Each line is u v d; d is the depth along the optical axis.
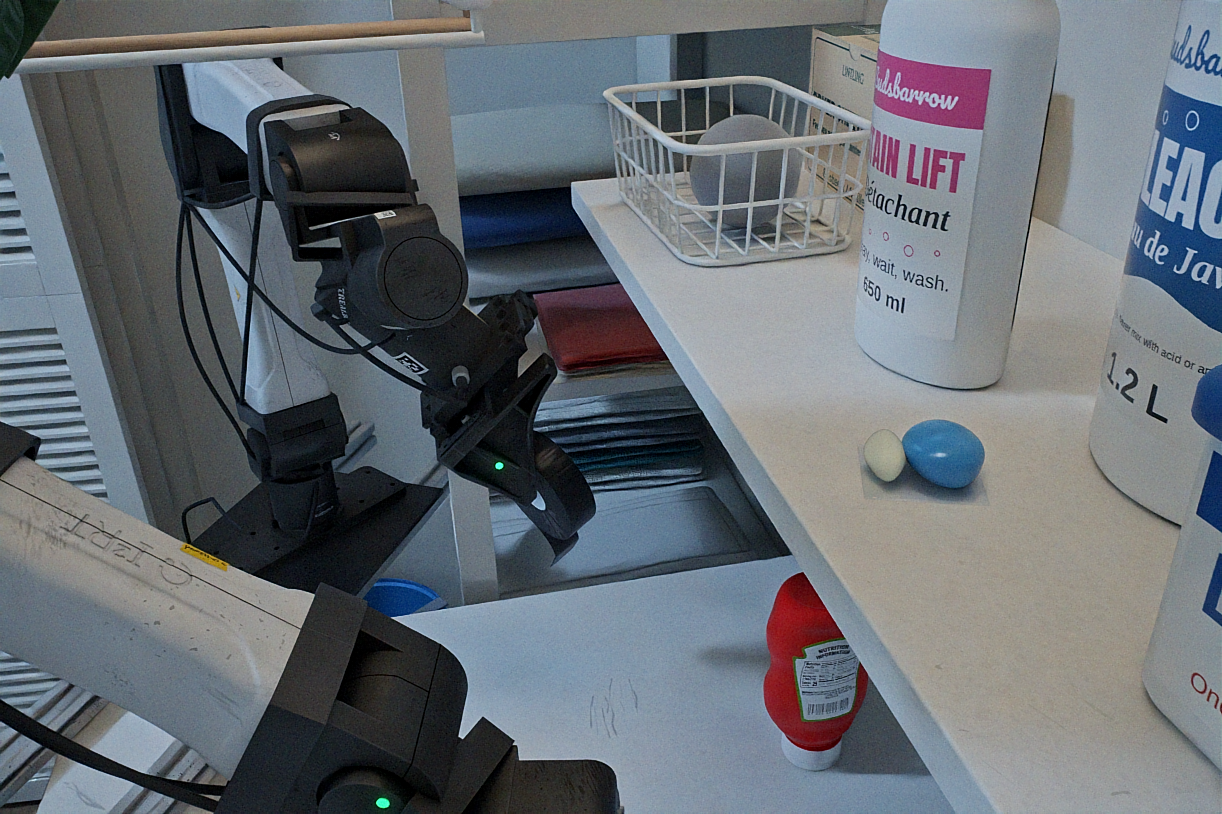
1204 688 0.257
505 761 0.444
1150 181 0.345
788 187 0.619
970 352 0.441
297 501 0.955
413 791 0.389
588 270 1.102
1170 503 0.353
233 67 0.734
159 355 1.715
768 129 0.612
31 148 1.360
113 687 0.378
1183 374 0.336
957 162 0.409
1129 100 0.570
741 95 1.207
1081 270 0.579
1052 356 0.481
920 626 0.314
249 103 0.686
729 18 0.776
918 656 0.302
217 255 1.702
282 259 0.867
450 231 0.803
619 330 0.965
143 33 1.531
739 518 1.336
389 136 0.641
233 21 1.549
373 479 1.059
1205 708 0.258
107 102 1.564
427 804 0.382
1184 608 0.260
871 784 0.744
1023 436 0.415
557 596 0.950
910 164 0.425
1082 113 0.611
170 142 0.798
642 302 0.583
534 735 0.798
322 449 0.924
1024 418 0.429
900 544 0.352
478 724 0.447
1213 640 0.252
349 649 0.398
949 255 0.426
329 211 0.630
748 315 0.537
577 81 1.694
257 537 0.971
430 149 0.771
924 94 0.410
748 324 0.527
